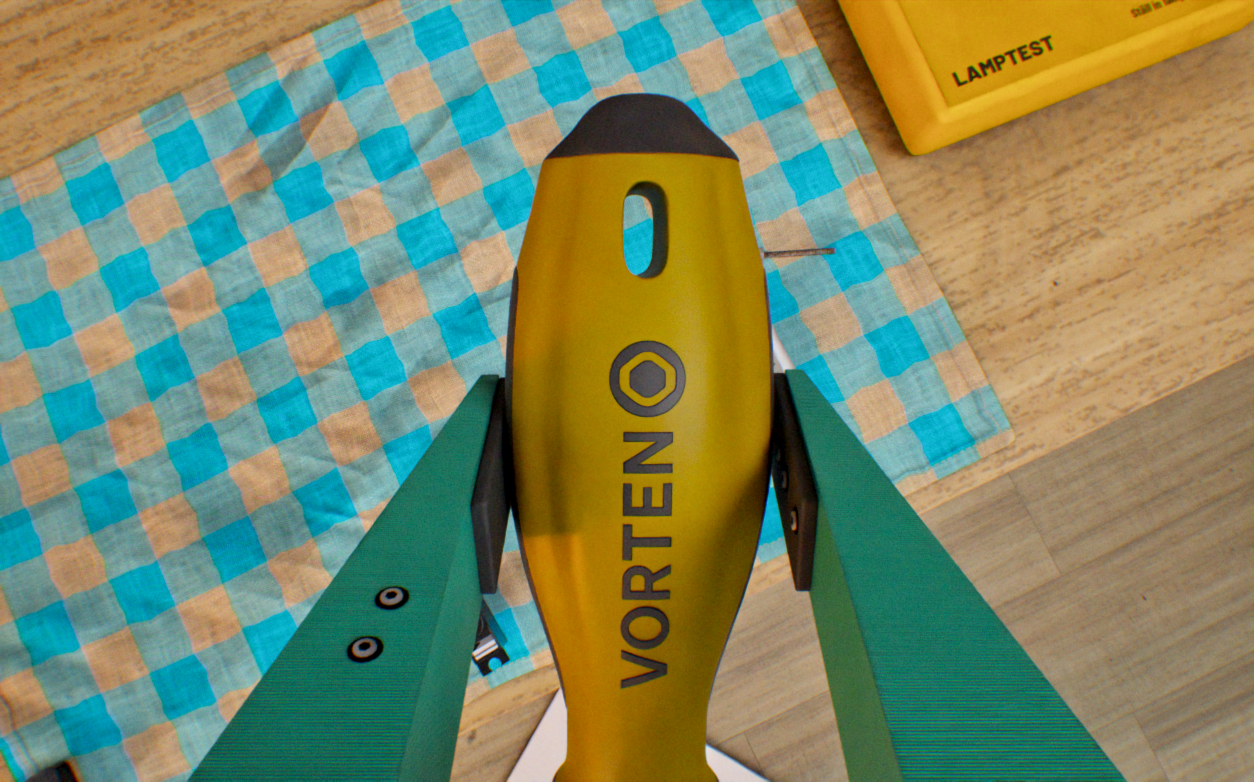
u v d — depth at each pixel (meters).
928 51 0.392
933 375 0.421
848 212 0.431
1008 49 0.392
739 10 0.444
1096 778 0.084
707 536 0.132
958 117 0.391
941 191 0.434
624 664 0.137
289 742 0.091
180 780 0.398
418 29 0.443
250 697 0.096
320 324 0.424
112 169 0.433
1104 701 1.273
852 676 0.105
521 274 0.137
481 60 0.440
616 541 0.131
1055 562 1.297
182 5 0.446
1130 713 1.271
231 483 0.414
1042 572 1.296
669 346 0.128
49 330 0.423
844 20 0.445
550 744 1.253
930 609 0.103
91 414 0.418
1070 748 0.087
